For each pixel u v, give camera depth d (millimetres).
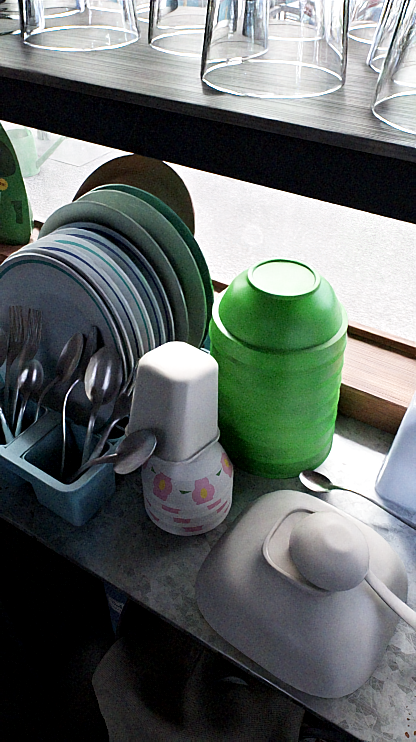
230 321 541
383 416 672
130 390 556
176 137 291
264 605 476
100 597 1306
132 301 587
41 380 616
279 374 532
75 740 1089
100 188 663
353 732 442
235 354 541
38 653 1059
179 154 296
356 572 463
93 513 583
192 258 612
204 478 537
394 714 452
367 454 656
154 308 594
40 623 1259
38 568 1358
